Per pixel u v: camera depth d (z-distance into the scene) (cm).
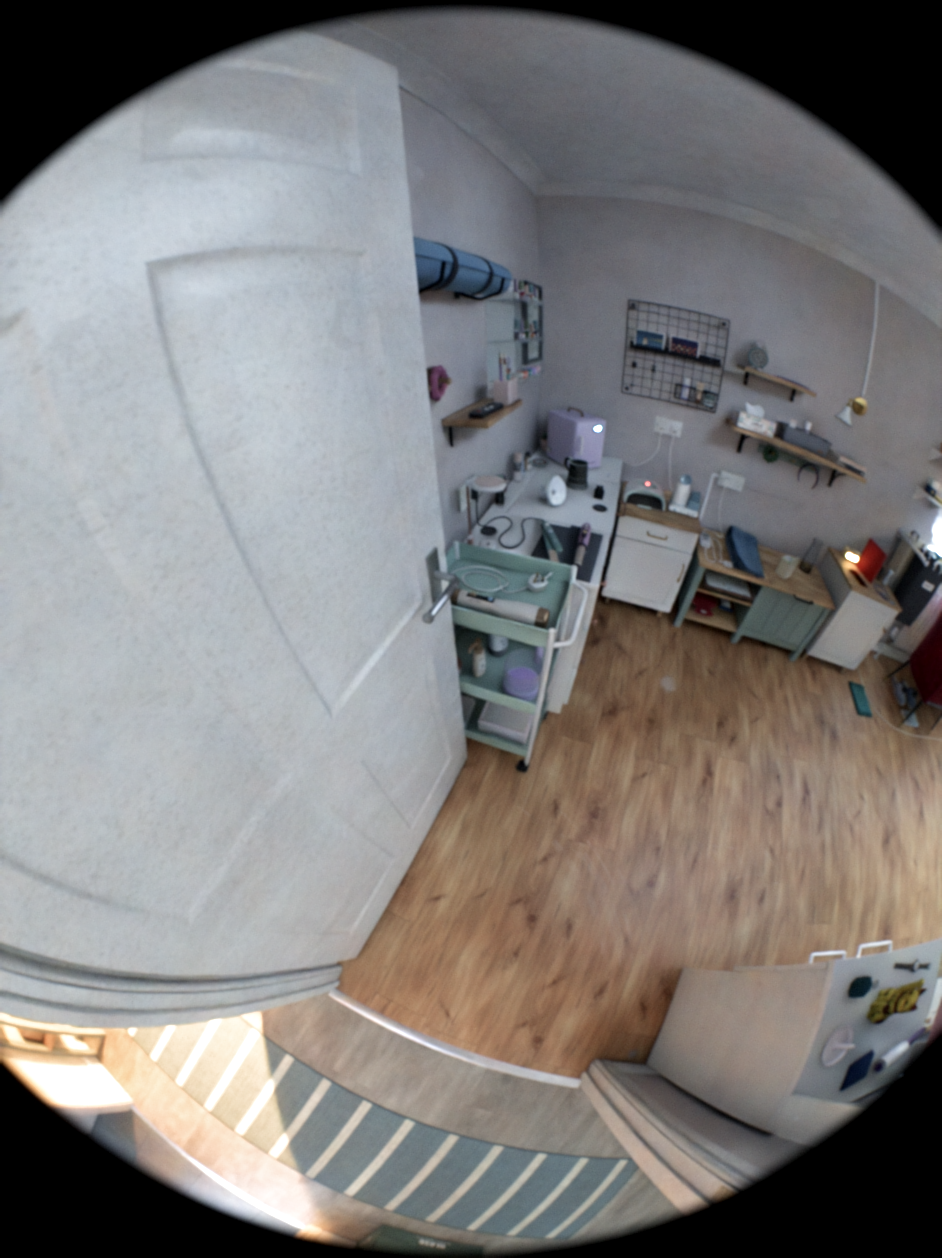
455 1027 76.4
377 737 73.3
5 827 11.7
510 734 137.1
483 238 75.7
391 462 52.4
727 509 169.8
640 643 186.9
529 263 112.4
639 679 170.9
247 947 43.5
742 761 132.8
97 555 19.9
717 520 177.2
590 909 103.0
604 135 36.7
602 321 132.8
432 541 70.9
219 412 25.6
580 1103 48.2
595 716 159.3
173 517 25.2
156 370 18.2
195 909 33.5
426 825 123.6
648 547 168.8
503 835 126.4
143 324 15.0
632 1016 71.2
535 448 194.4
